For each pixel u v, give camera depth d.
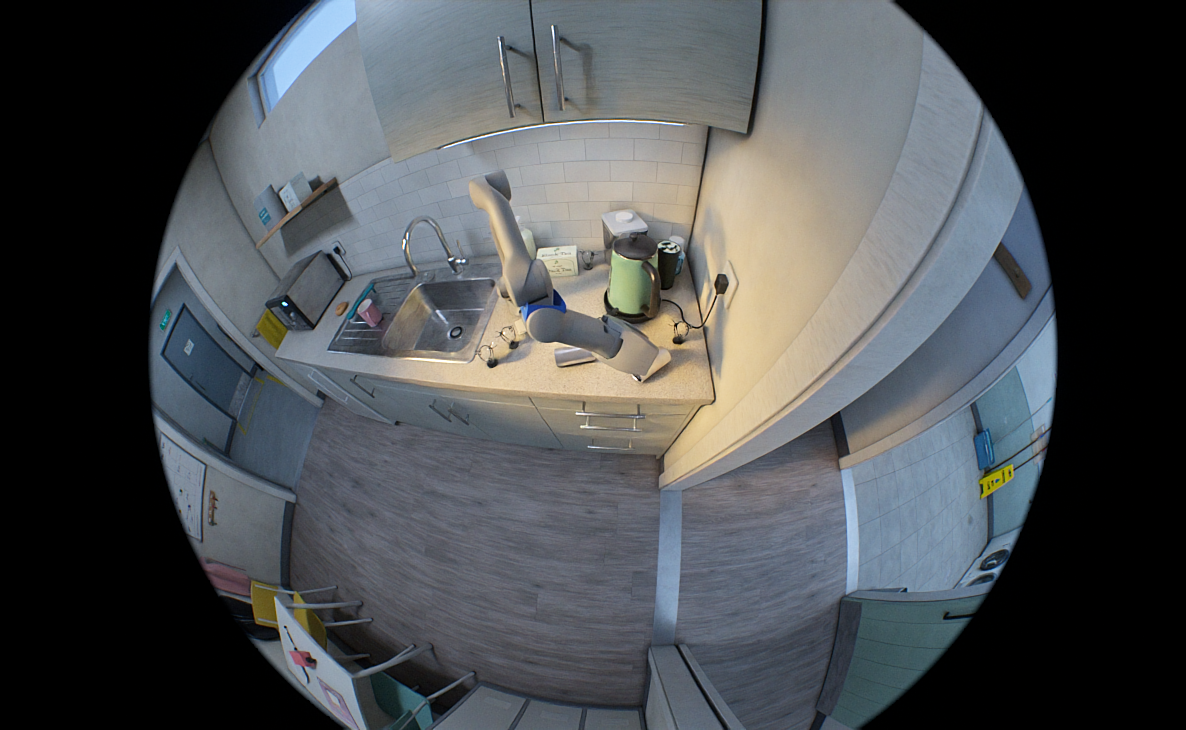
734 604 0.890
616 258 0.658
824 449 1.324
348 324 0.878
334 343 0.811
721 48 0.224
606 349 0.509
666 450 1.266
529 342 0.763
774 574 0.948
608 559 1.111
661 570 1.060
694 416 0.834
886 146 0.099
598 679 0.676
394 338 0.862
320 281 0.889
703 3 0.151
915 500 0.897
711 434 0.627
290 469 1.187
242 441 1.168
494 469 1.394
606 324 0.521
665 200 0.799
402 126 0.338
